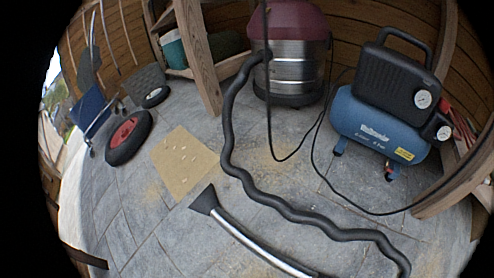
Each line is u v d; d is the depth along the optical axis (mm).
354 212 290
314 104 595
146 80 756
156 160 432
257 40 379
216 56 713
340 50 566
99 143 557
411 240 184
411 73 157
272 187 359
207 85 464
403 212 250
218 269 216
